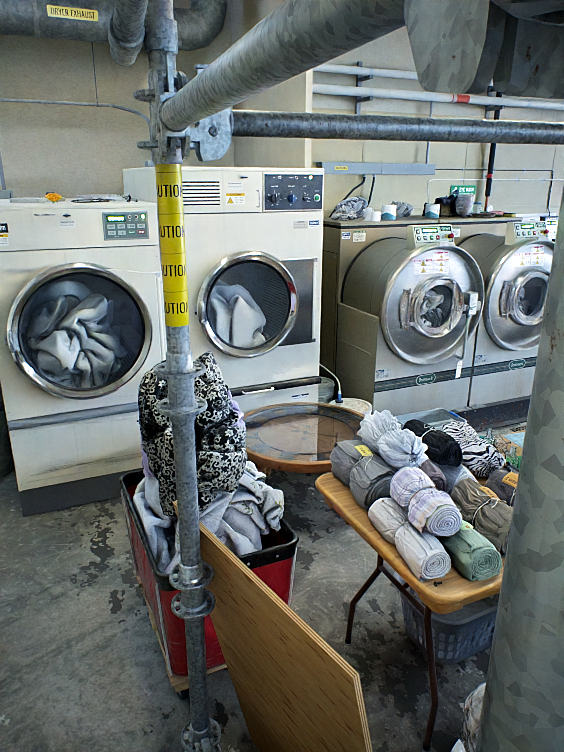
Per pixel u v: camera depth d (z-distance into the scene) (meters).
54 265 3.050
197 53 4.519
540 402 0.211
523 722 0.242
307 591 2.799
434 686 1.968
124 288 3.208
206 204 3.280
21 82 4.105
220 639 1.795
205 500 1.948
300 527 3.313
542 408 0.210
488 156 5.935
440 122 1.285
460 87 0.235
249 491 2.295
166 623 2.000
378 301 3.946
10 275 2.978
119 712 2.162
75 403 3.318
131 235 3.159
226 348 3.559
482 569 1.703
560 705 0.231
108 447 3.481
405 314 3.968
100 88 4.319
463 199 4.708
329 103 5.078
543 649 0.227
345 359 4.412
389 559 1.821
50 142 4.291
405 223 4.429
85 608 2.684
